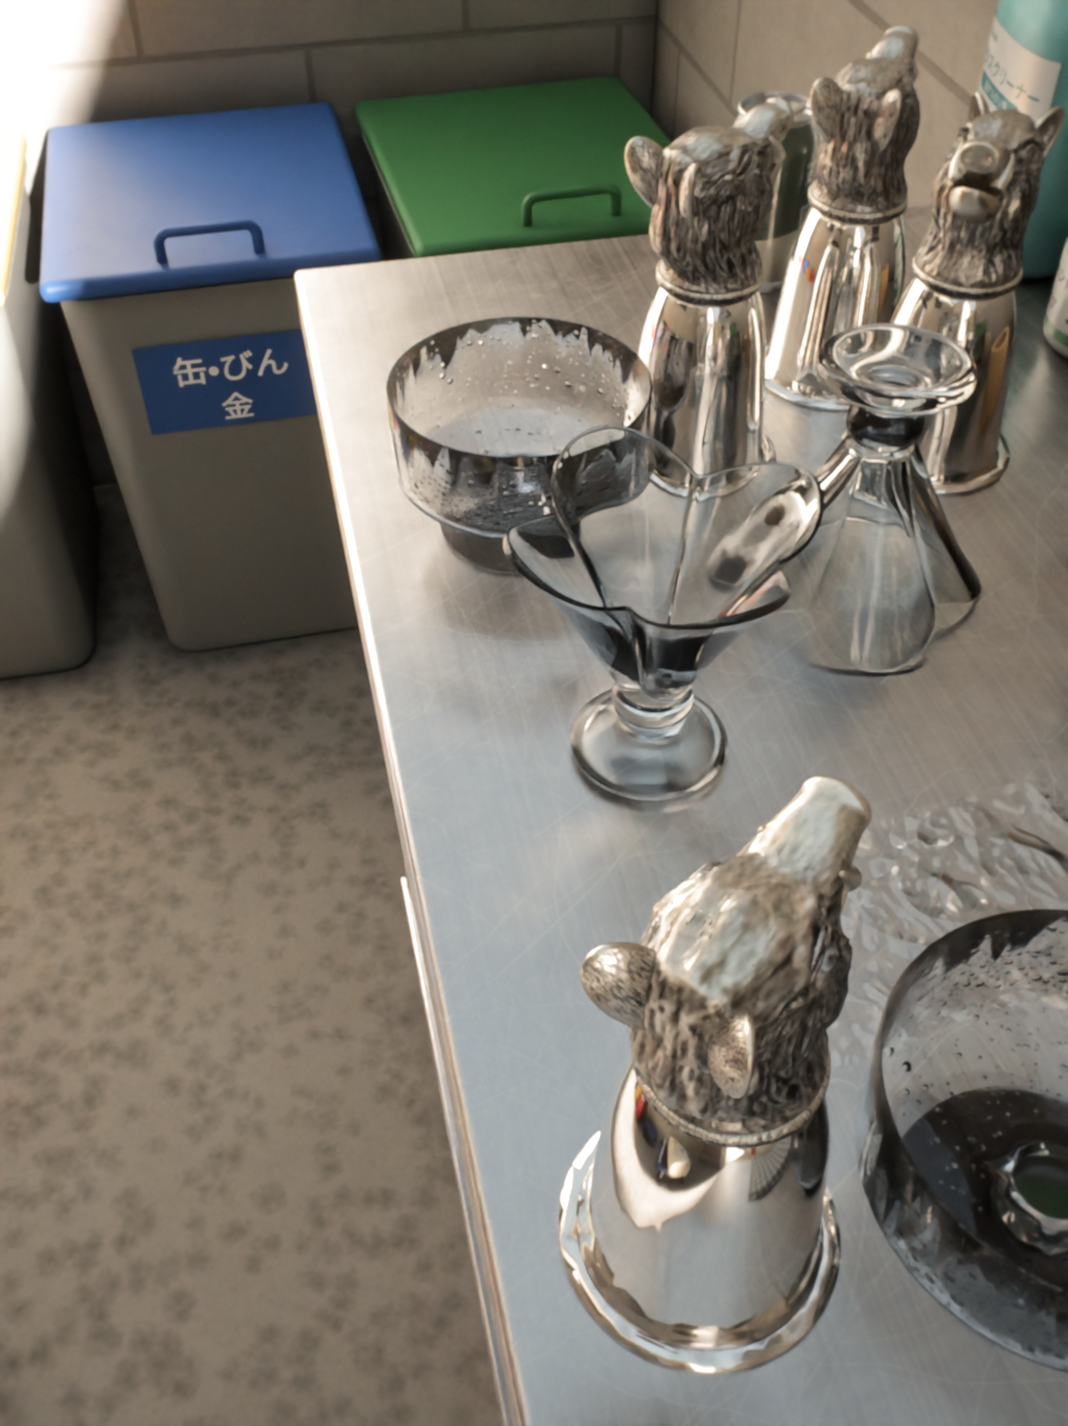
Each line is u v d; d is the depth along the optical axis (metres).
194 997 1.419
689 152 0.585
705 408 0.657
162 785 1.630
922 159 1.132
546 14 1.727
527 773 0.552
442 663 0.599
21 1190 1.271
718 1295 0.372
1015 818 0.534
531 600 0.629
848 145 0.654
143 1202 1.262
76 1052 1.374
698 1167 0.341
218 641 1.789
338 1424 1.125
